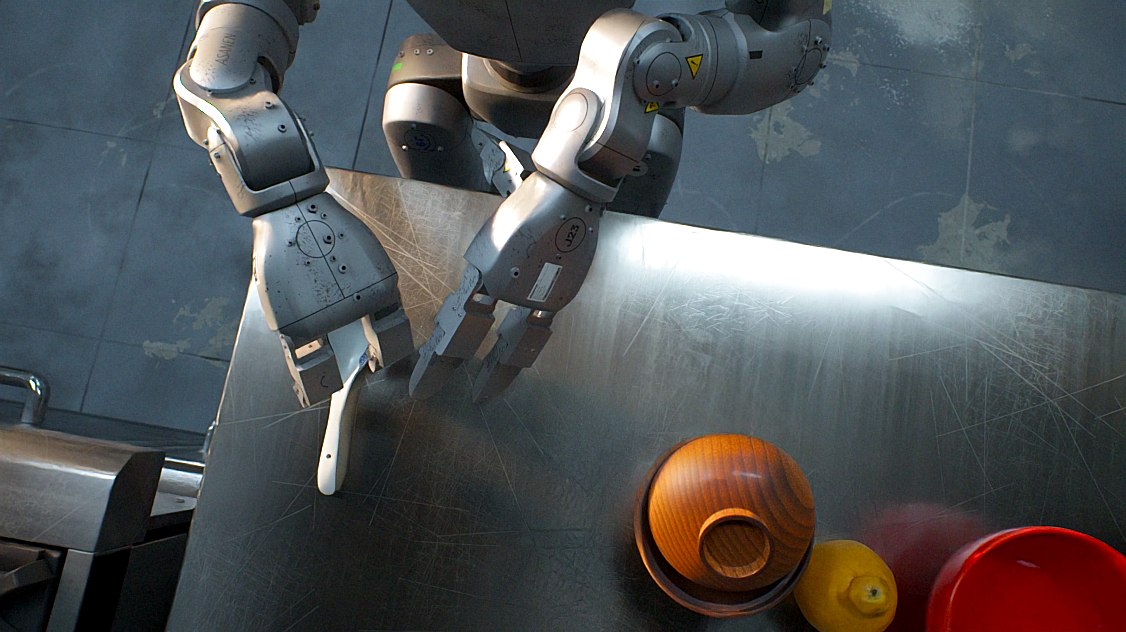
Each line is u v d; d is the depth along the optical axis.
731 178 1.483
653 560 0.491
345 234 0.475
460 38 0.587
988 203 1.472
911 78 1.518
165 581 0.652
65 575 0.542
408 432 0.583
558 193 0.458
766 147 1.494
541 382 0.590
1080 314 0.598
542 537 0.569
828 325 0.597
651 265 0.606
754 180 1.482
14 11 1.550
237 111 0.442
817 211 1.470
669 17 0.480
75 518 0.550
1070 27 1.536
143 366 1.422
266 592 0.563
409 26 1.541
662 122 0.754
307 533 0.570
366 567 0.566
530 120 0.726
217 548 0.568
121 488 0.565
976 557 0.480
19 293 1.447
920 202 1.473
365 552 0.568
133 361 1.424
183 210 1.474
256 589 0.563
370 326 0.511
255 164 0.443
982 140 1.495
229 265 1.455
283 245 0.455
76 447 0.572
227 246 1.462
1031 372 0.590
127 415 1.406
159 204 1.477
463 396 0.588
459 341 0.477
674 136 0.766
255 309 0.600
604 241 0.609
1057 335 0.595
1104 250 1.455
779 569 0.463
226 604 0.561
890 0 1.547
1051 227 1.463
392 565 0.566
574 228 0.473
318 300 0.466
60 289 1.448
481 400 0.541
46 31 1.542
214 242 1.463
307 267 0.462
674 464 0.473
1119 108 1.505
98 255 1.459
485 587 0.563
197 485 0.746
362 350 0.589
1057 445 0.580
